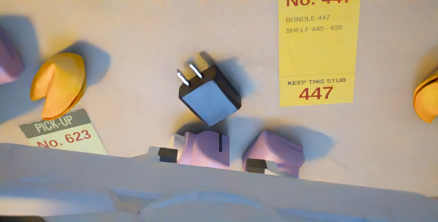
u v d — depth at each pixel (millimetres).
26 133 500
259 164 293
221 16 438
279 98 478
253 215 146
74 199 182
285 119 491
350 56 456
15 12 437
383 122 493
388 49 453
